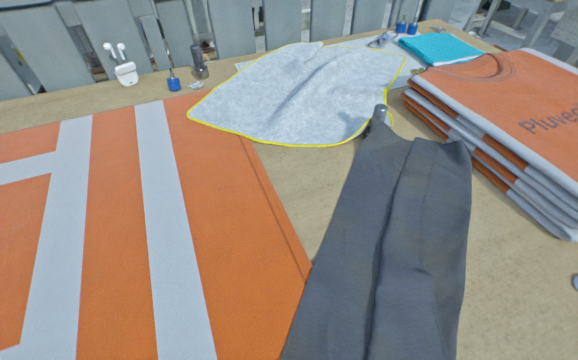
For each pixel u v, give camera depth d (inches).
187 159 18.00
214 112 21.05
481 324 11.76
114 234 14.49
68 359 10.91
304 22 107.28
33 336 11.45
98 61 89.82
